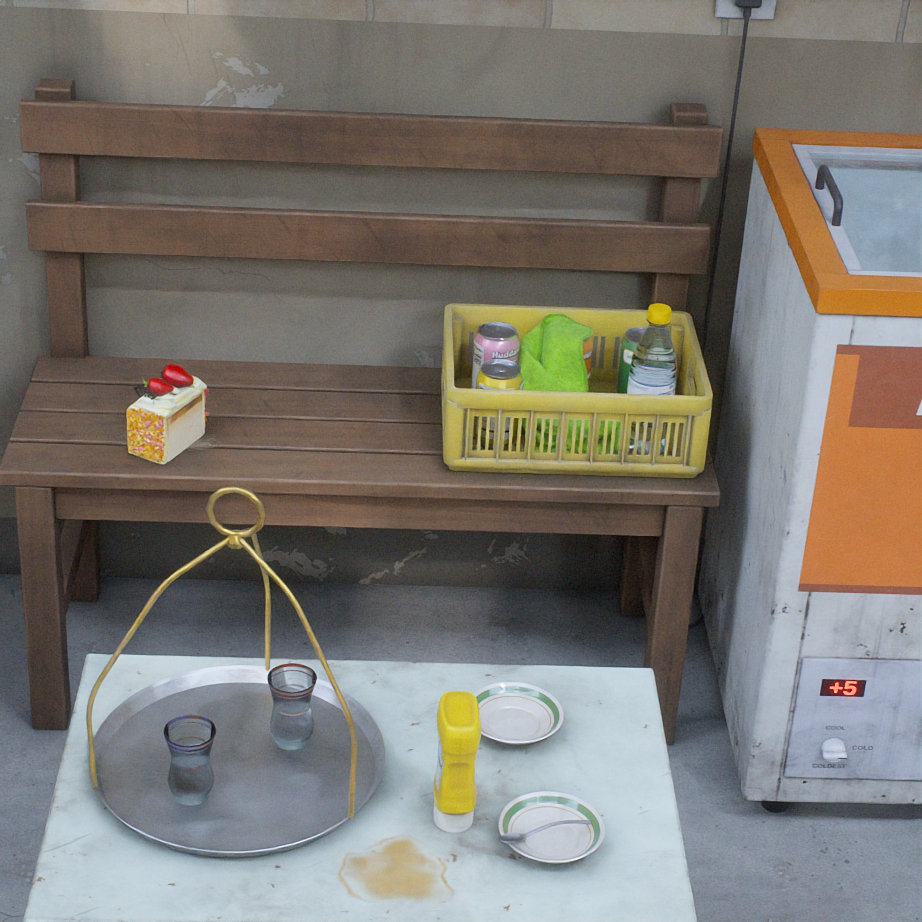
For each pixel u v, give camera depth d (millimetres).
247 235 2876
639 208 2970
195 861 2028
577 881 2030
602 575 3298
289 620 3196
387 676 2313
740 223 2986
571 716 2265
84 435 2795
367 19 2816
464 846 2067
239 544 2007
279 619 3197
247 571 3278
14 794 2801
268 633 2261
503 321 2925
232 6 2802
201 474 2720
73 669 3057
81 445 2771
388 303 3039
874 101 2894
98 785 2105
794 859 2764
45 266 2995
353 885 2009
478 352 2852
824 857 2771
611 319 2927
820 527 2558
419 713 2256
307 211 2868
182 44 2828
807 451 2502
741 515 2860
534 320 2925
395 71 2855
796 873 2739
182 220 2862
